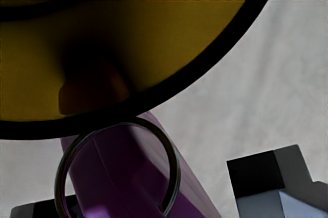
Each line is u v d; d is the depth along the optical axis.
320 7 0.224
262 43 0.226
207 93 0.228
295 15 0.224
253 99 0.231
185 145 0.233
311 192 0.156
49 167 0.229
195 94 0.228
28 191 0.231
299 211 0.157
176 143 0.232
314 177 0.244
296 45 0.227
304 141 0.239
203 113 0.230
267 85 0.230
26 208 0.179
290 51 0.228
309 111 0.235
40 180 0.230
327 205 0.150
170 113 0.229
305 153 0.240
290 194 0.157
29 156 0.227
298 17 0.224
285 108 0.234
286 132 0.237
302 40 0.227
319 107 0.235
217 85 0.228
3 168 0.227
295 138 0.238
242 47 0.225
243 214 0.163
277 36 0.225
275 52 0.227
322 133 0.239
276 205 0.162
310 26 0.226
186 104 0.229
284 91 0.232
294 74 0.230
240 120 0.233
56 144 0.227
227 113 0.232
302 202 0.154
